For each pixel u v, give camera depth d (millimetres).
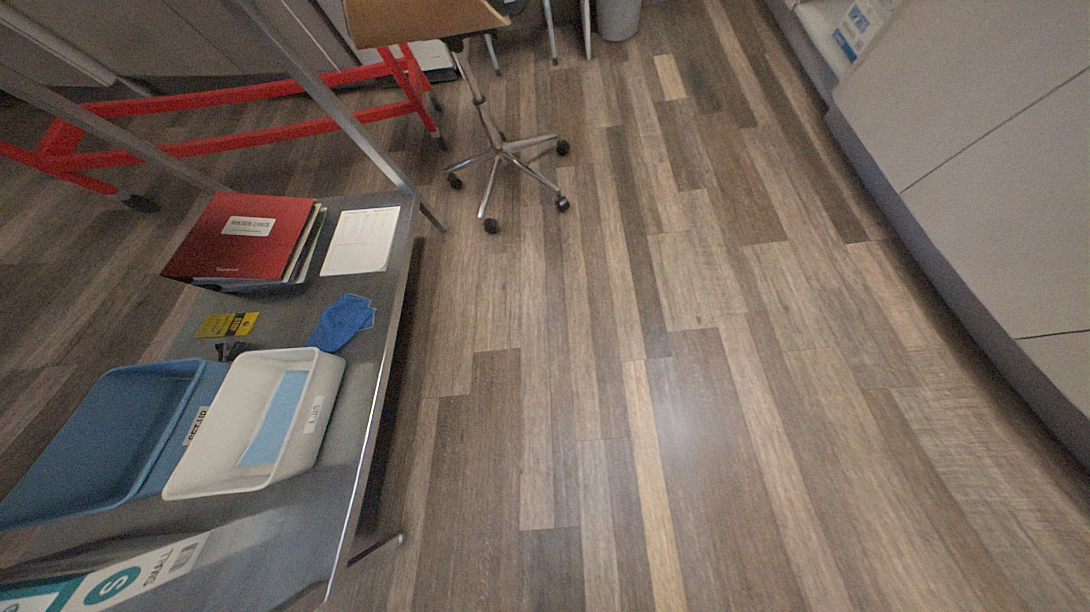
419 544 707
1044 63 624
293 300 785
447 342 911
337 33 1312
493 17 591
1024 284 650
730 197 1029
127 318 1055
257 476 600
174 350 754
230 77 1448
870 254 891
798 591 613
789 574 623
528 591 652
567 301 928
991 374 739
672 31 1459
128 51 1370
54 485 592
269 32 549
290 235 796
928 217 784
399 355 909
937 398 726
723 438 732
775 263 910
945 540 629
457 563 685
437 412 828
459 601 658
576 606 634
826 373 769
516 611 641
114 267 1150
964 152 717
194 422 618
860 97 932
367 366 689
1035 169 630
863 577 614
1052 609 591
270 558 557
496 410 814
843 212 959
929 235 785
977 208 701
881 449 694
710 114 1206
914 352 771
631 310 894
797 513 660
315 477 603
